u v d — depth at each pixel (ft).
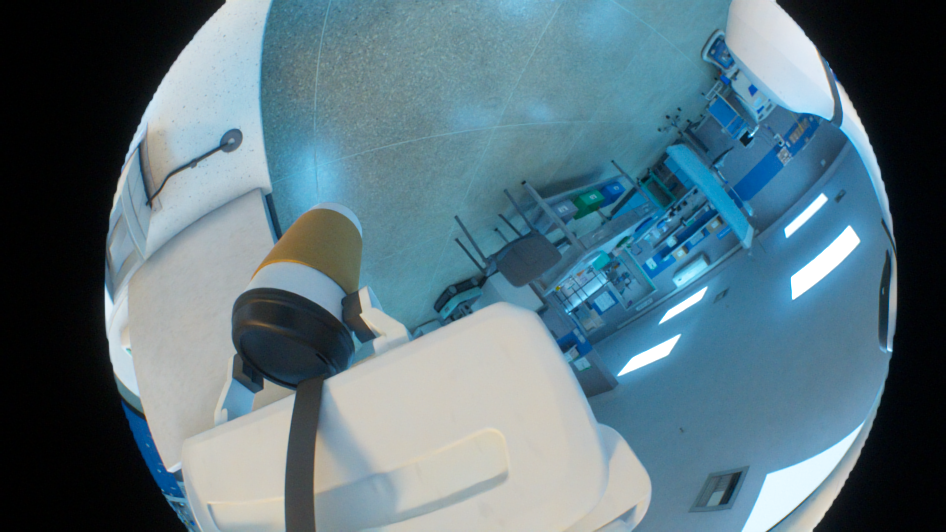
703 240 18.464
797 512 0.208
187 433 0.545
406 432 0.253
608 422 11.419
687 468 5.222
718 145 14.670
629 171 15.295
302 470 0.202
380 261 7.615
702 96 11.146
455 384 0.281
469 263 12.218
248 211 1.086
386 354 0.314
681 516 3.874
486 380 0.280
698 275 19.663
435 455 0.244
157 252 0.732
